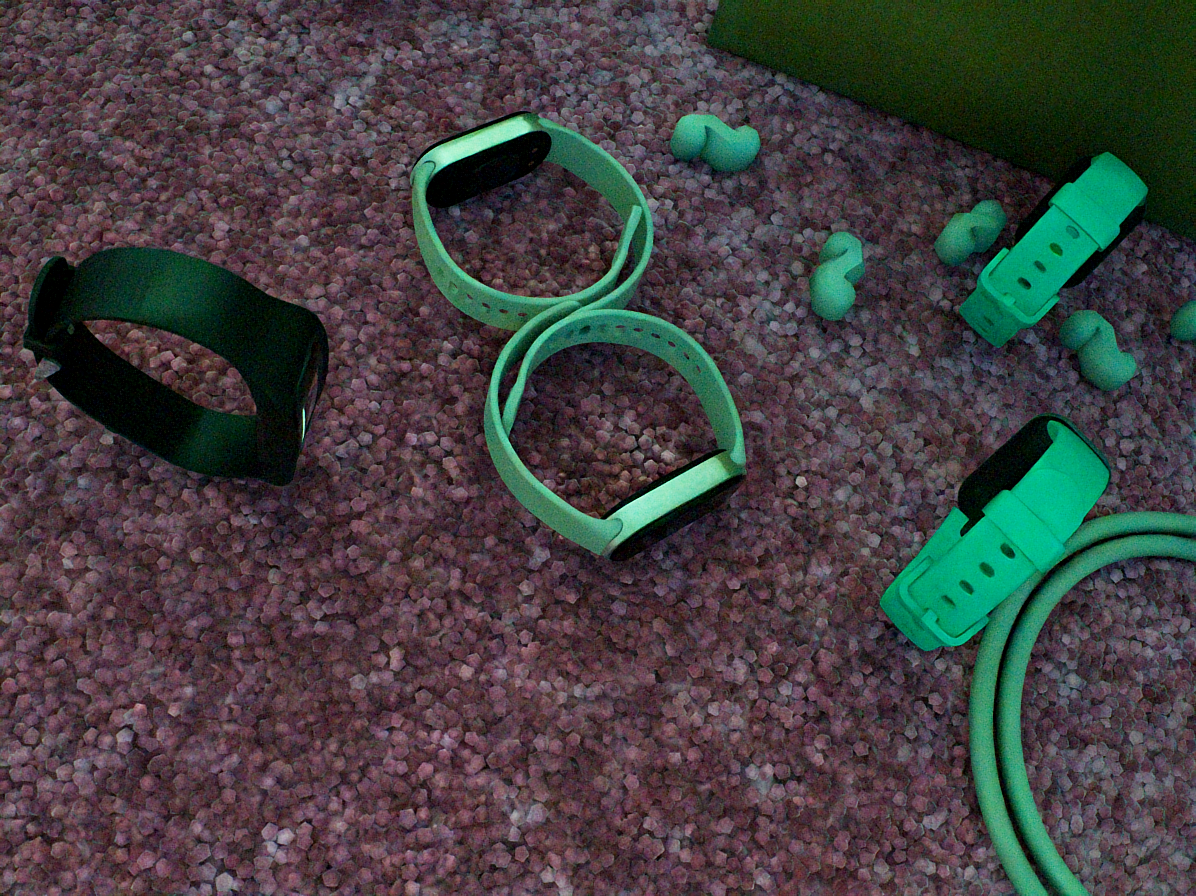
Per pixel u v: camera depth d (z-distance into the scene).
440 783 0.284
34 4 0.359
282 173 0.348
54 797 0.266
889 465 0.346
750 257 0.368
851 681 0.317
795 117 0.397
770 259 0.371
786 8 0.374
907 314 0.372
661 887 0.285
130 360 0.314
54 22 0.355
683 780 0.298
